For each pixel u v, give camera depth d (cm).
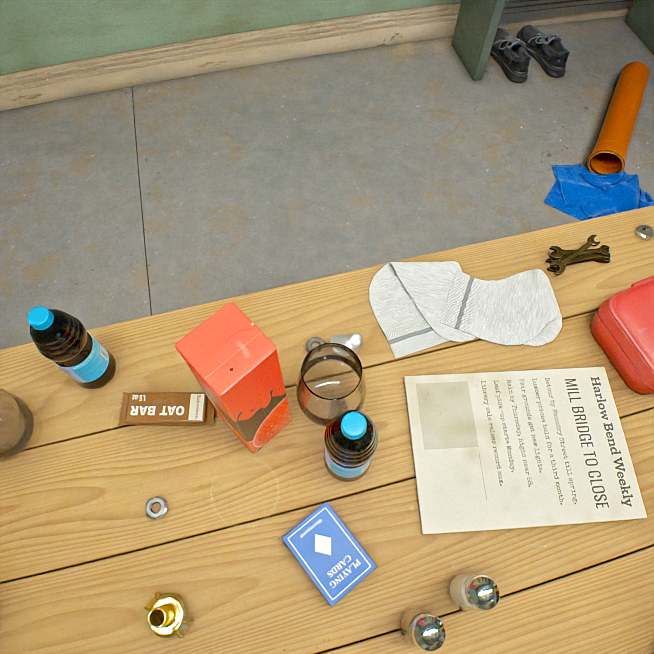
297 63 210.6
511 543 59.3
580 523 59.9
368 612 56.1
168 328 72.1
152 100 200.7
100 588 57.1
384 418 66.3
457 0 207.3
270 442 64.9
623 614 55.7
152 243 169.2
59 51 186.8
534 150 188.5
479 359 70.0
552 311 71.5
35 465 63.4
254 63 209.5
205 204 176.6
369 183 180.8
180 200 177.4
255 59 208.0
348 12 201.6
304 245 168.7
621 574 57.7
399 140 190.3
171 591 57.0
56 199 178.0
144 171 183.6
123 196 178.4
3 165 185.6
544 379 68.0
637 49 217.3
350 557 57.0
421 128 193.3
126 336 71.5
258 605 56.4
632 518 59.9
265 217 174.0
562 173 183.0
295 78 206.2
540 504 60.7
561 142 190.5
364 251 167.7
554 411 66.0
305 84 204.5
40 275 163.7
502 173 183.2
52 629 55.1
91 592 56.9
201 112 197.3
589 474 62.3
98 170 184.0
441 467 62.8
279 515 60.9
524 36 213.1
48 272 164.2
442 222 173.1
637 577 57.5
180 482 62.6
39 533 59.7
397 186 180.2
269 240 169.6
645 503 61.2
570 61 212.5
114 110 198.3
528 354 70.3
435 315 72.5
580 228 80.1
